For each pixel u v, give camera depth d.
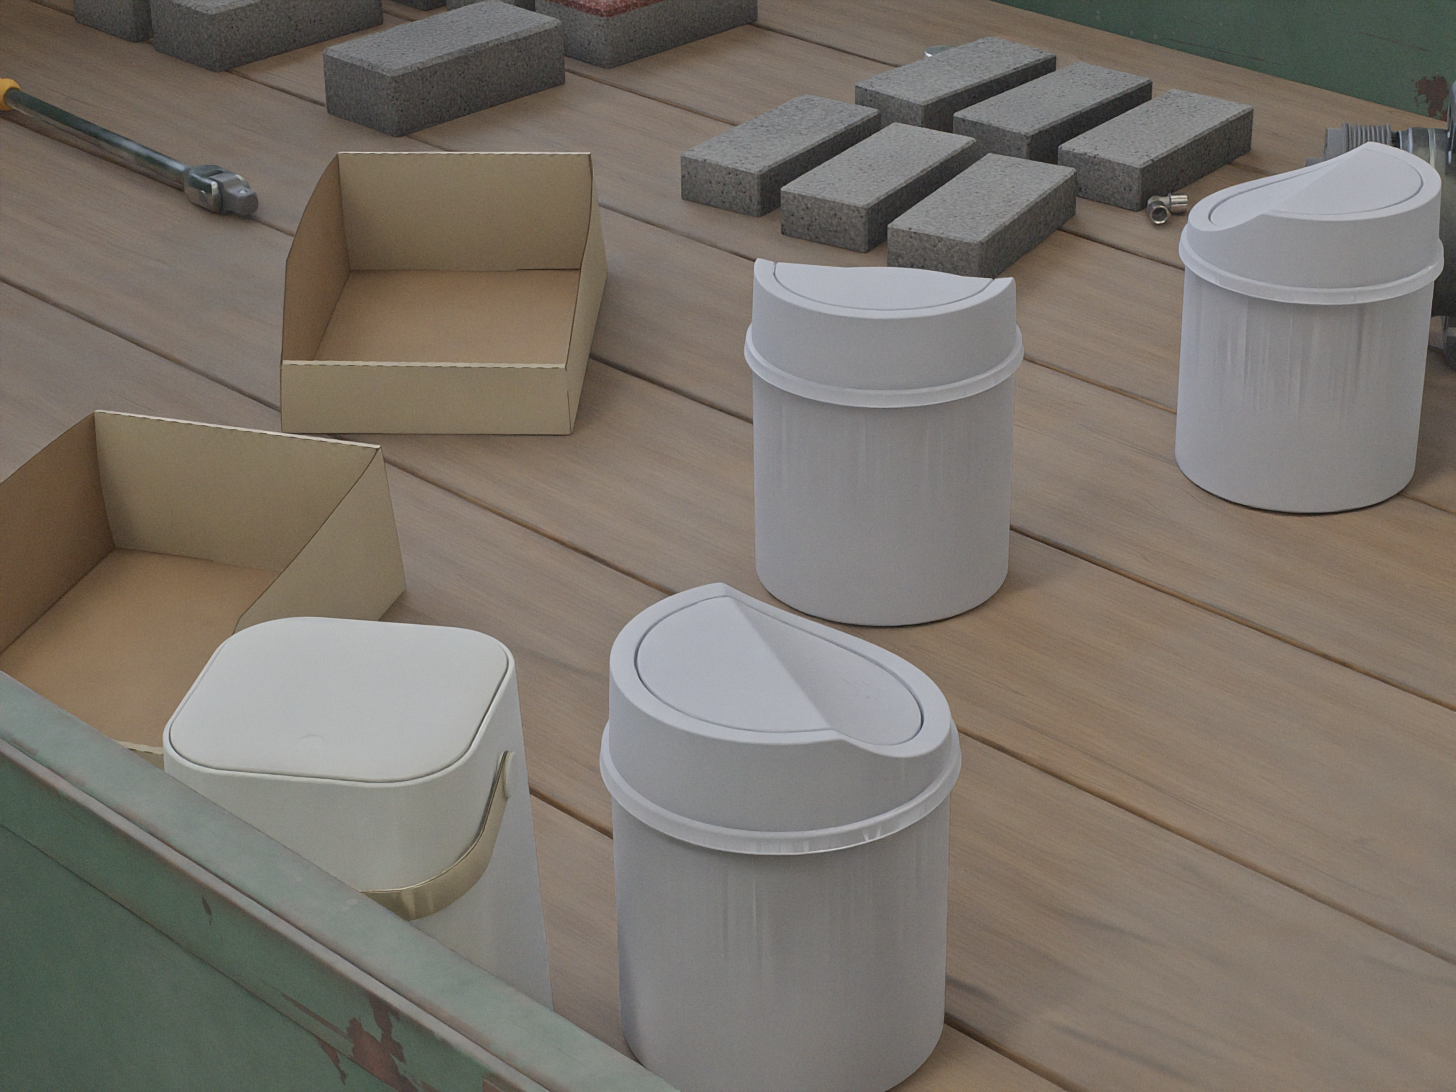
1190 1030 1.459
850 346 1.734
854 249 2.357
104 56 2.815
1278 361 1.896
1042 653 1.789
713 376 2.150
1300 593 1.851
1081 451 2.033
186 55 2.793
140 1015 1.061
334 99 2.649
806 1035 1.381
